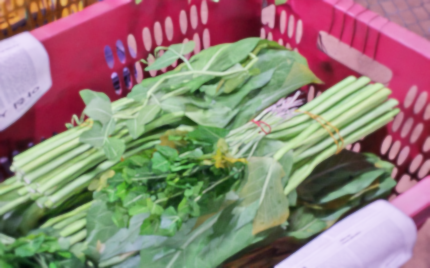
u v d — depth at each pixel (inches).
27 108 32.81
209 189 25.07
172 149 25.11
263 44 32.15
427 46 30.54
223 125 30.05
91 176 27.94
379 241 23.68
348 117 28.46
